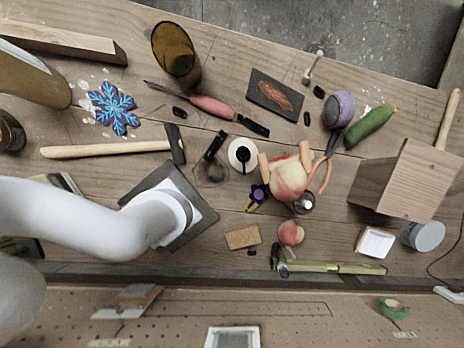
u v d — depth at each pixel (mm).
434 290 697
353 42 1077
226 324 374
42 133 432
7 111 408
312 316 436
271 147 514
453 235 740
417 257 760
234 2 942
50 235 261
